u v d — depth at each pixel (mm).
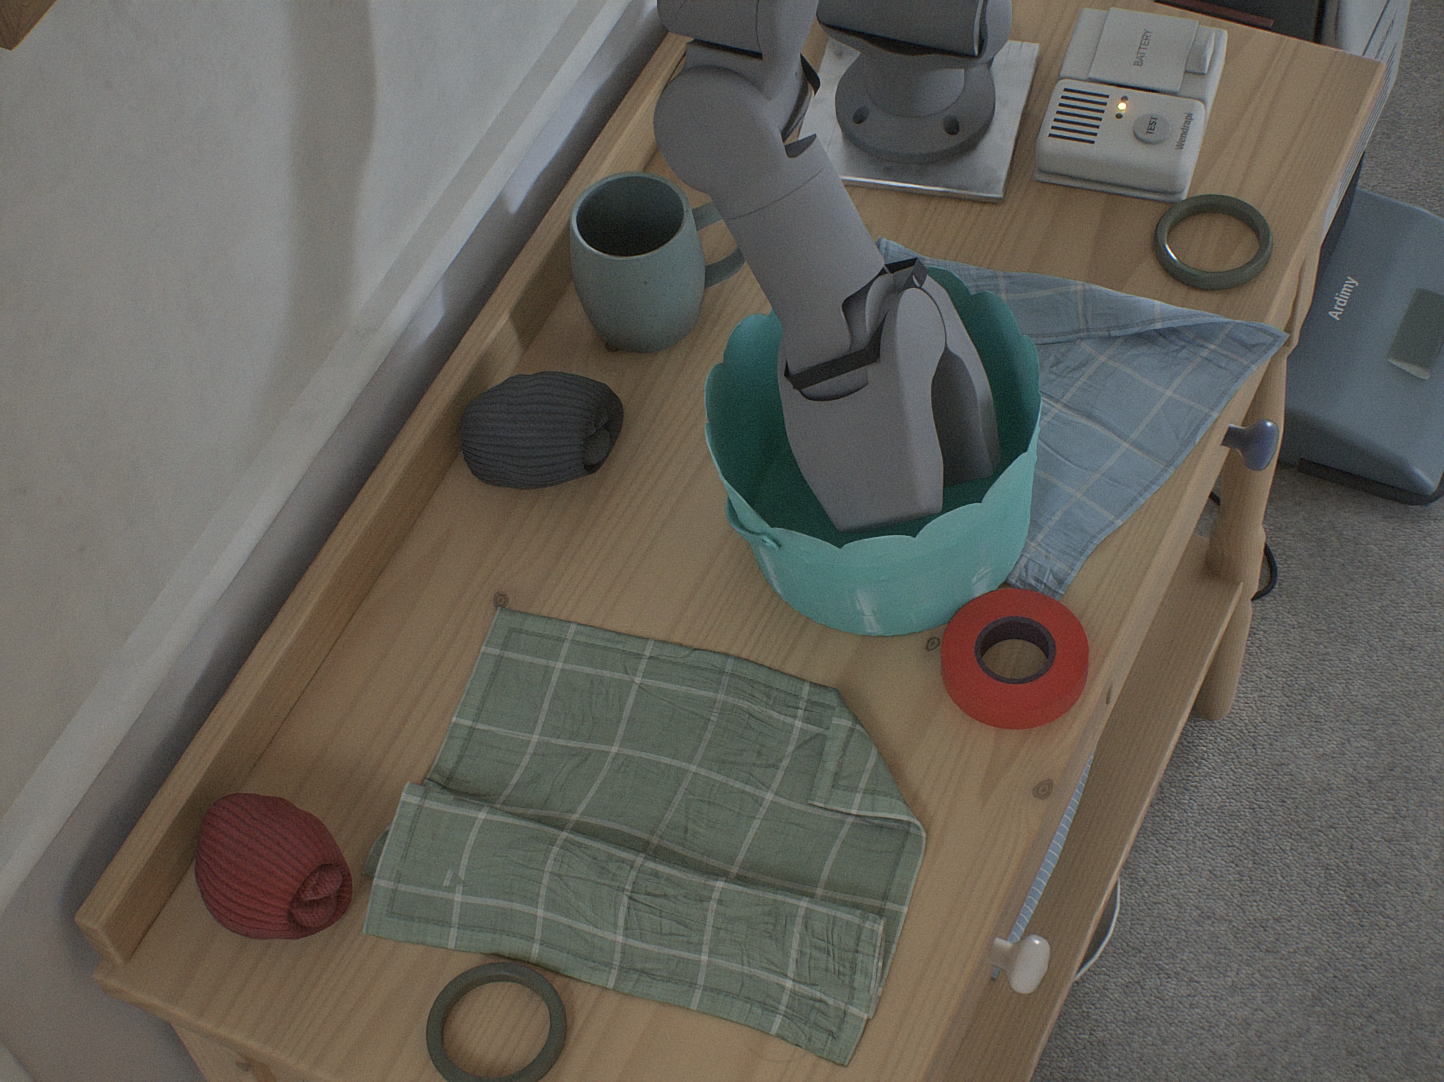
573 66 1566
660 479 1532
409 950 1363
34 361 1180
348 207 1407
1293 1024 2143
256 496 1387
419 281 1472
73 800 1295
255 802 1360
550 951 1350
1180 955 2188
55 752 1301
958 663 1417
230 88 1259
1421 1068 2111
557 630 1473
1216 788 2279
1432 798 2255
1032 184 1645
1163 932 2202
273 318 1370
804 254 1321
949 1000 1321
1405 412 2413
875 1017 1318
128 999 1374
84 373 1221
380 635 1483
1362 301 2470
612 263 1513
